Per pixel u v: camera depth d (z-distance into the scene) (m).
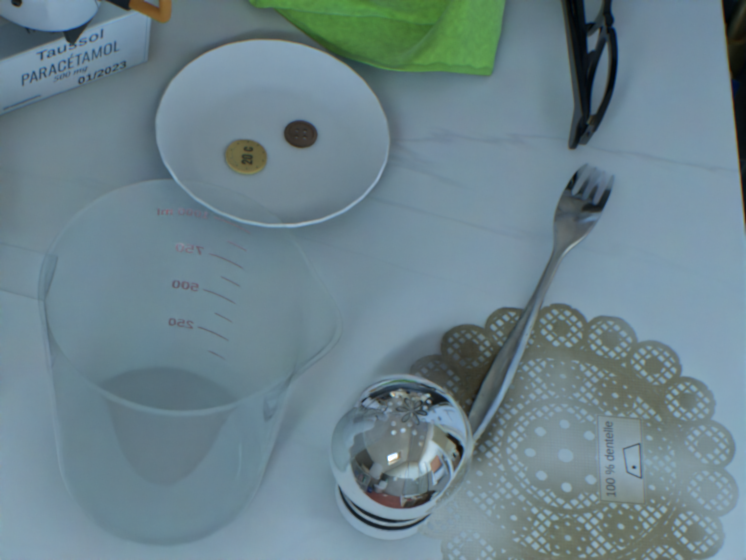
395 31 1.137
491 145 1.107
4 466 0.999
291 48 1.106
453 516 1.000
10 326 1.036
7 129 1.093
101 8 1.076
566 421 1.029
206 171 1.081
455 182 1.094
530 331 1.047
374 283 1.061
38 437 1.007
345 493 0.959
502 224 1.083
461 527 0.996
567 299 1.063
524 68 1.133
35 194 1.074
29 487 0.994
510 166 1.101
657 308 1.064
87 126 1.097
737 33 1.448
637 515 1.004
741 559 0.998
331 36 1.134
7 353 1.028
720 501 1.011
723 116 1.127
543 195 1.093
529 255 1.075
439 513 0.999
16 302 1.043
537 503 1.004
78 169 1.083
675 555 0.995
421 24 1.141
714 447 1.025
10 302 1.042
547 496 1.008
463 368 1.038
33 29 1.067
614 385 1.039
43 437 1.007
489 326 1.051
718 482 1.018
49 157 1.086
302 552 0.986
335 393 1.029
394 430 0.927
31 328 1.036
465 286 1.063
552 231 1.083
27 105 1.101
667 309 1.064
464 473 0.946
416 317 1.052
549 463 1.016
